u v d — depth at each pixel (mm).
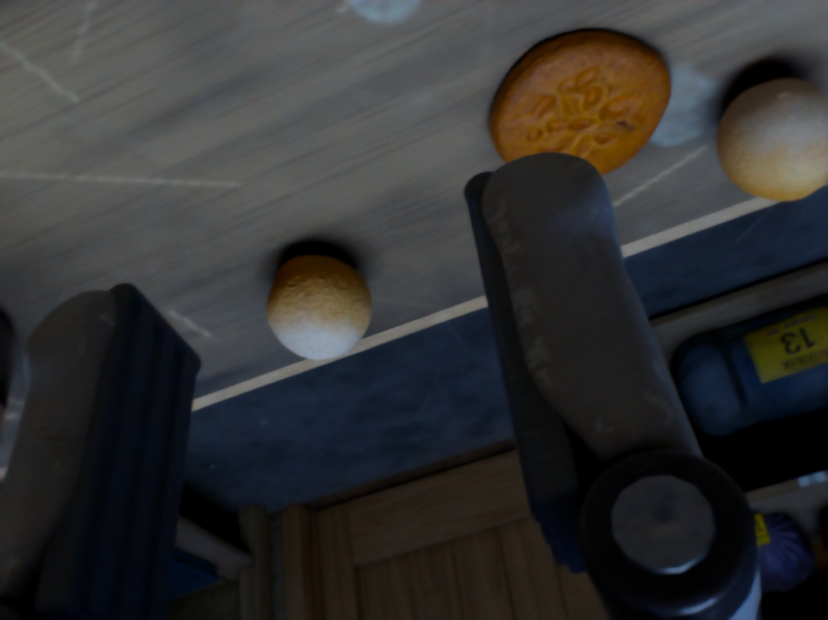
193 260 229
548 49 185
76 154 196
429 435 2200
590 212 78
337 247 232
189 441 2074
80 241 219
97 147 195
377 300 253
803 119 187
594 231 77
